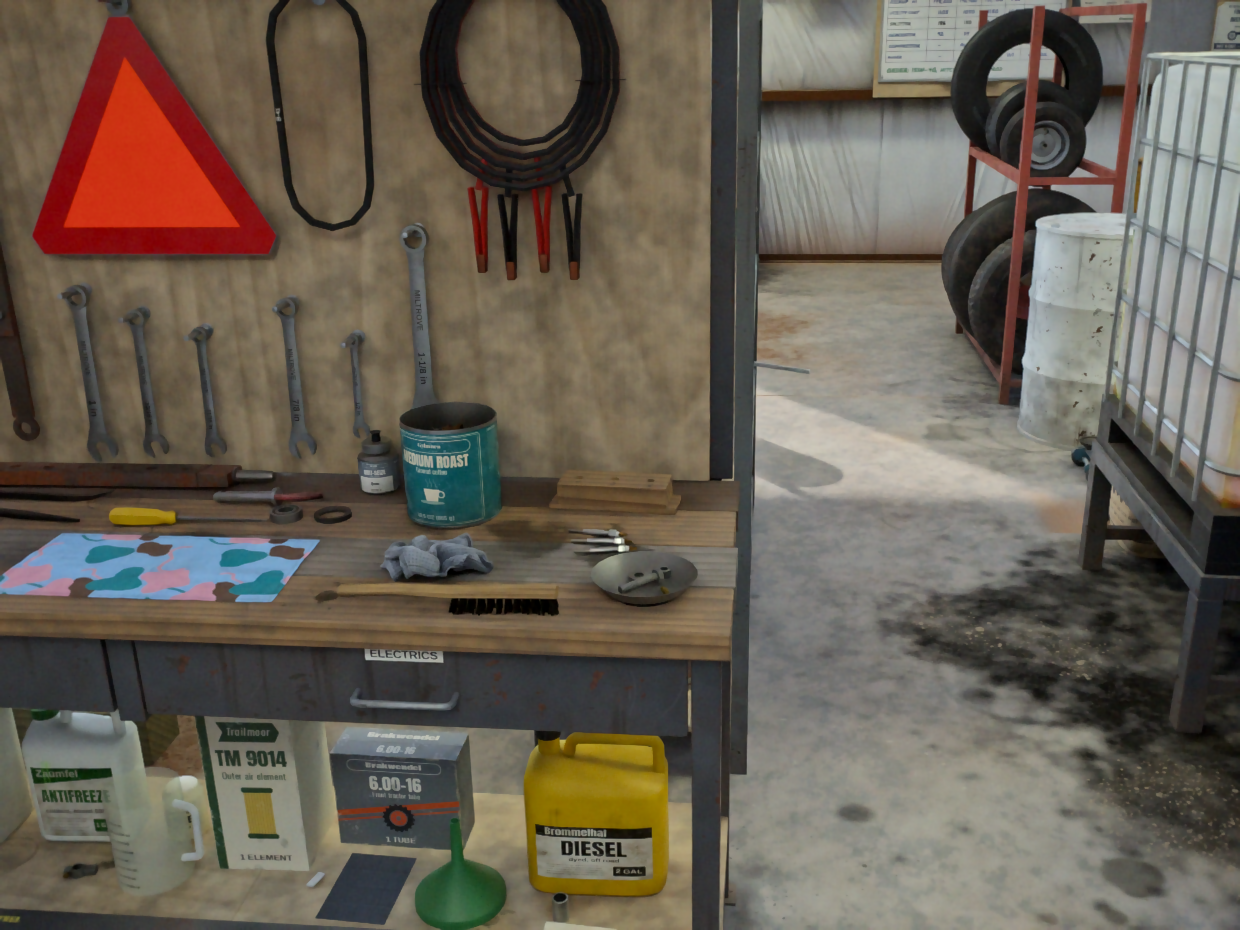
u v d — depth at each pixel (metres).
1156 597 3.618
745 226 2.364
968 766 2.814
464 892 2.066
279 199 1.984
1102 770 2.789
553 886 2.115
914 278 8.236
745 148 2.313
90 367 2.085
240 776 2.137
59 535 1.905
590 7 1.786
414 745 2.224
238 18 1.891
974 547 3.989
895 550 3.979
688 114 1.867
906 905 2.374
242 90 1.929
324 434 2.122
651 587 1.664
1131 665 3.240
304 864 2.196
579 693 1.639
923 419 5.293
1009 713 3.027
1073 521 4.179
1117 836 2.562
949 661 3.280
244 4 1.883
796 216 8.816
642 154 1.896
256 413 2.122
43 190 2.023
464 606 1.618
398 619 1.611
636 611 1.620
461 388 2.064
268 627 1.623
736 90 1.865
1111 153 8.430
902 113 8.497
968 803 2.681
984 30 5.952
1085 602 3.596
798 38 8.390
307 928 2.042
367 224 1.983
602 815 2.054
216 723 2.101
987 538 4.057
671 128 1.877
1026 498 4.391
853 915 2.351
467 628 1.590
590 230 1.946
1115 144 8.407
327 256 2.009
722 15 1.829
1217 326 2.779
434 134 1.920
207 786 2.149
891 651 3.338
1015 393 5.636
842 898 2.397
